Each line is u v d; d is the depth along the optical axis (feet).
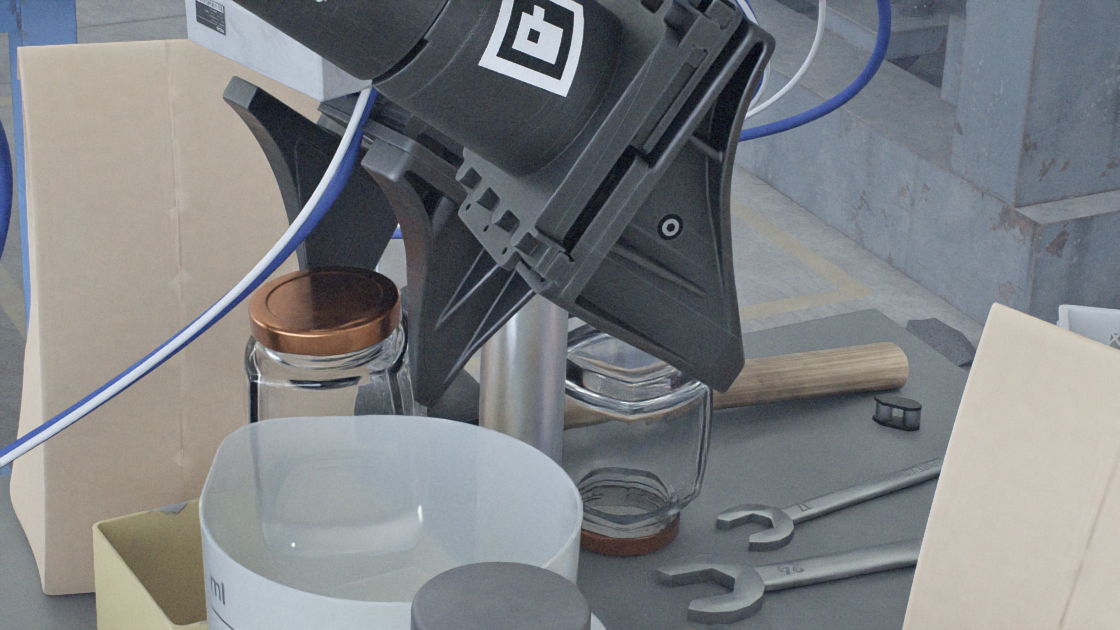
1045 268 11.028
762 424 4.418
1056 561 2.718
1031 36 10.741
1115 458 2.673
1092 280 11.200
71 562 3.749
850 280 11.865
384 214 3.330
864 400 4.523
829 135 12.363
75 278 3.567
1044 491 2.729
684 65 2.263
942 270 11.656
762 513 4.077
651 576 3.912
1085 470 2.696
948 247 11.580
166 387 3.648
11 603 3.763
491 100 2.217
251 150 3.597
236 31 2.948
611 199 2.268
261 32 2.903
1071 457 2.708
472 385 4.105
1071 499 2.706
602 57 2.247
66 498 3.691
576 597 2.385
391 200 2.990
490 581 2.407
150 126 3.556
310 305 3.134
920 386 4.587
